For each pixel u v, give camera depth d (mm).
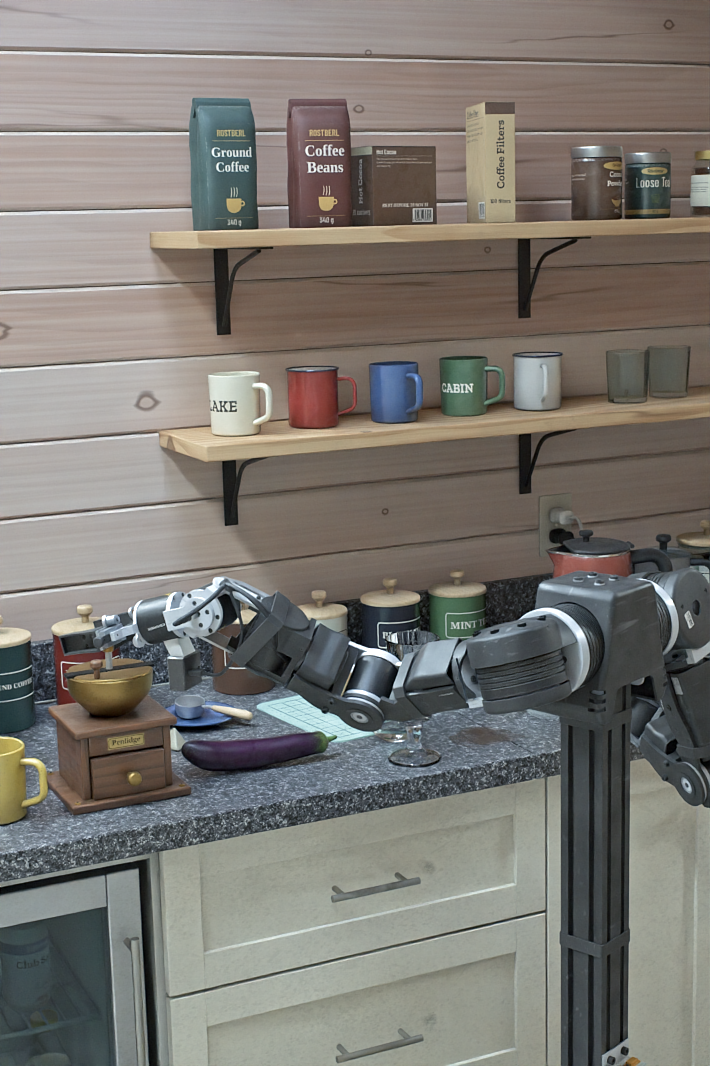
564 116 2884
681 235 3031
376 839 2244
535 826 2355
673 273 3037
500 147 2604
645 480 3086
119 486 2643
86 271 2563
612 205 2765
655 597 1920
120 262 2584
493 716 2493
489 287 2875
